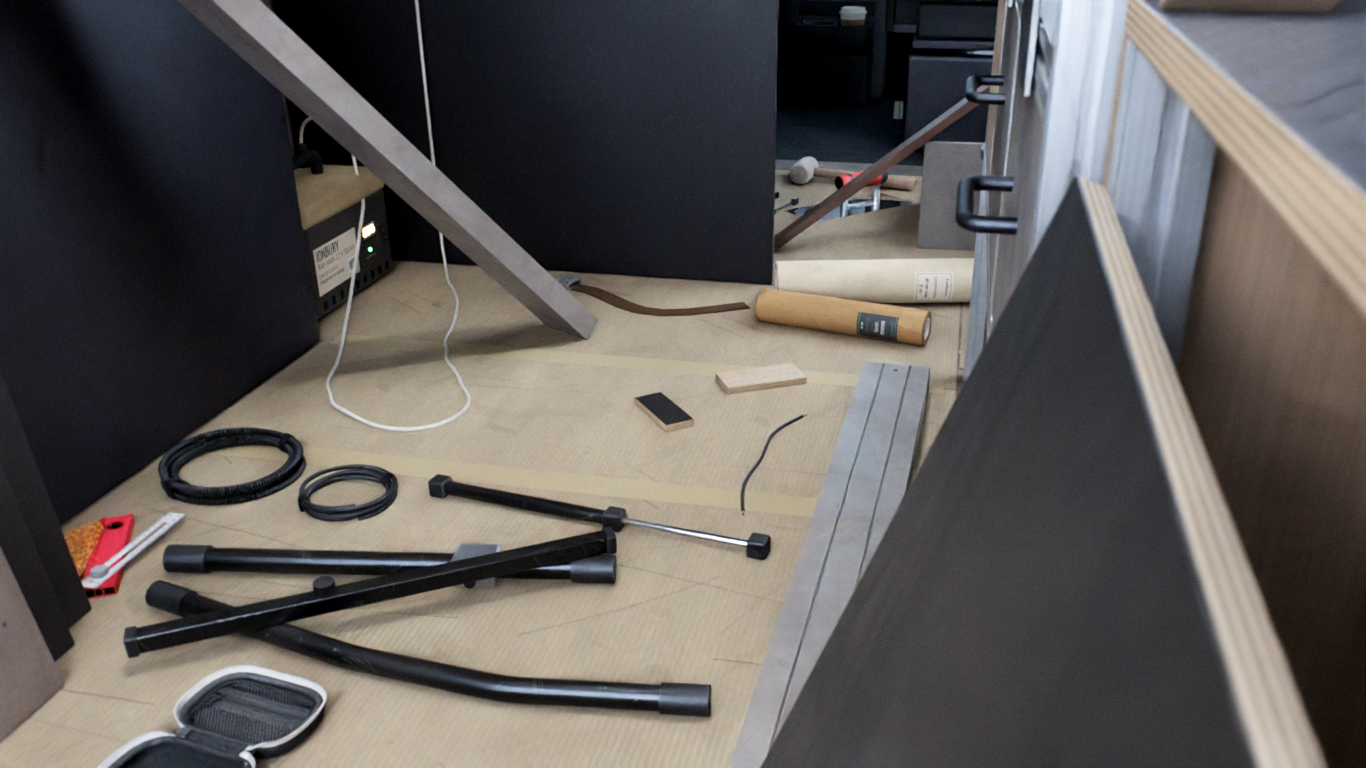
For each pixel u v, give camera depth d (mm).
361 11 2217
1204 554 201
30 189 1349
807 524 1437
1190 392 465
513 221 2327
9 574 1106
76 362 1443
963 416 459
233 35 1444
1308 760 158
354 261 2099
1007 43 1107
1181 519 210
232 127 1713
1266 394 459
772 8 2056
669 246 2278
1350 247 166
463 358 1929
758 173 2182
